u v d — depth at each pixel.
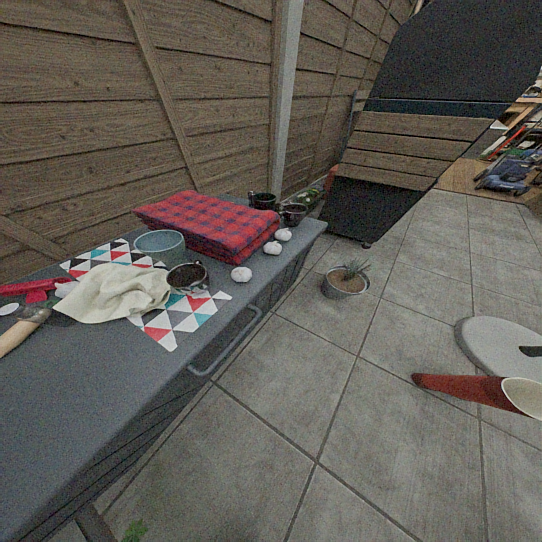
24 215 0.423
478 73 0.517
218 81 0.576
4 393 0.252
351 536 0.452
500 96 0.529
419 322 0.876
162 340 0.307
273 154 1.005
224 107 0.642
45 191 0.426
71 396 0.251
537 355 0.685
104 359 0.286
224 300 0.367
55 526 0.295
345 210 1.099
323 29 0.779
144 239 0.352
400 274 1.103
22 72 0.319
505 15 0.438
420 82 0.580
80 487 0.278
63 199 0.459
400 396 0.661
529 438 0.587
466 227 1.502
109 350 0.295
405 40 0.533
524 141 3.055
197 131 0.615
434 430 0.596
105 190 0.516
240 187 0.971
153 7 0.389
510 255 1.252
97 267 0.344
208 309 0.351
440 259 1.209
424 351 0.778
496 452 0.562
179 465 0.532
